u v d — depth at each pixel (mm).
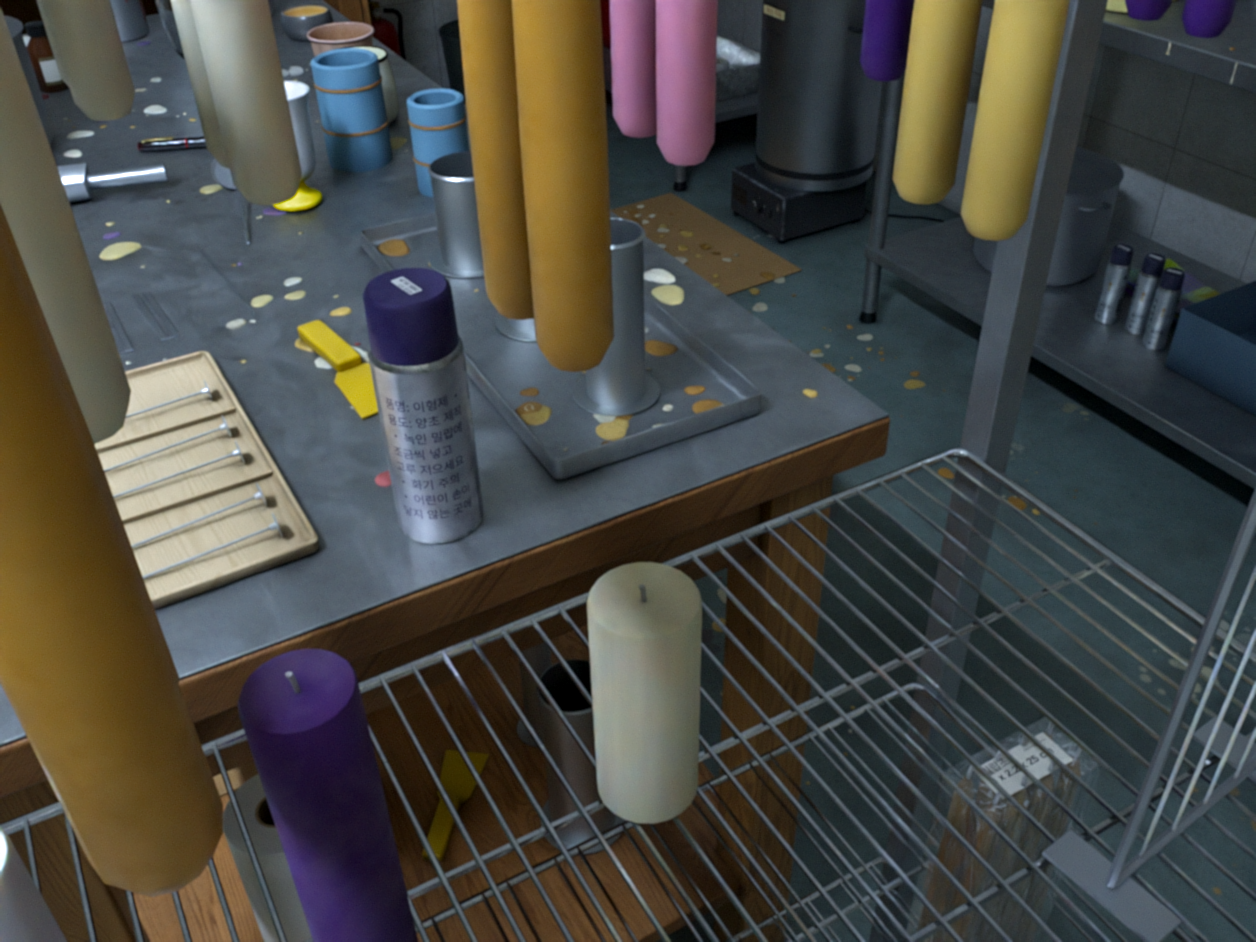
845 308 2911
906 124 375
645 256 1251
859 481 2336
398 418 805
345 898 537
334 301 1185
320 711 477
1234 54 1788
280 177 345
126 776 163
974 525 985
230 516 897
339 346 1083
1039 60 329
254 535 865
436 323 771
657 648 581
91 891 864
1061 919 1551
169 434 990
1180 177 2672
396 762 1543
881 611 2033
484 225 315
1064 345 2357
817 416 997
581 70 259
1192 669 523
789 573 1092
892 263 2679
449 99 1373
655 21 416
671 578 612
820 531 1082
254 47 322
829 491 1058
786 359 1074
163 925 1358
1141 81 2683
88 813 167
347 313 1161
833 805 1707
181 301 1192
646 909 623
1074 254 2509
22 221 218
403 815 1475
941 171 379
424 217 1298
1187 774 691
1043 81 333
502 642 968
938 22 351
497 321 1131
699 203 3445
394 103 1578
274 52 329
